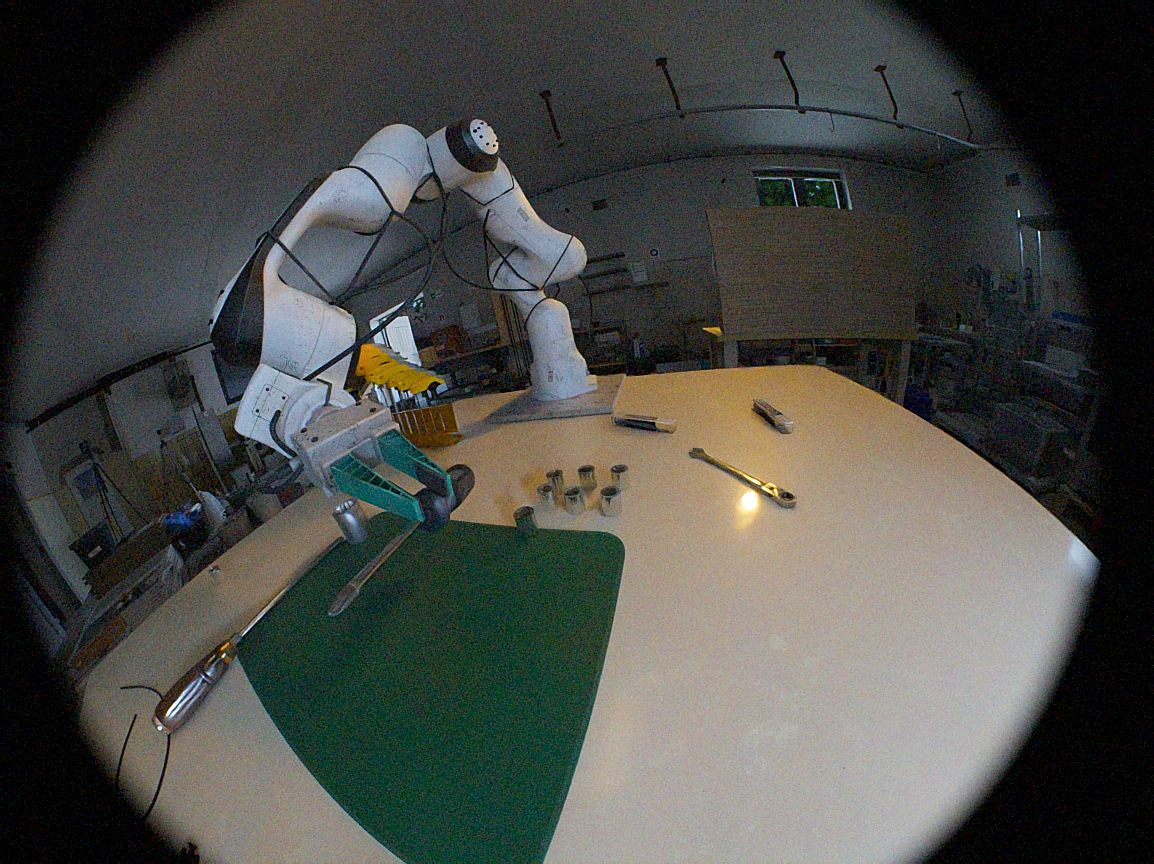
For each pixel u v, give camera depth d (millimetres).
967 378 1343
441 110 1450
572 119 1941
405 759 93
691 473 319
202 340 3097
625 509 289
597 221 3618
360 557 282
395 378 533
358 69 702
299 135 1003
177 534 1404
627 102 1670
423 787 79
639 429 469
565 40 888
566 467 402
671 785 72
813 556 164
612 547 239
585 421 558
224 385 3761
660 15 589
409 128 241
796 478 253
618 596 195
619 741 101
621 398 651
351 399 251
